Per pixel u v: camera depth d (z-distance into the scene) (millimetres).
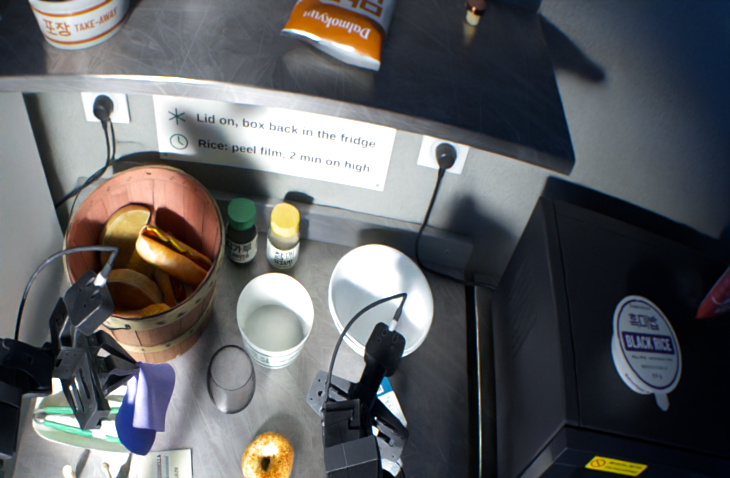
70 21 661
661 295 887
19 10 749
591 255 913
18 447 1245
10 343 680
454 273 1249
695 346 851
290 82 673
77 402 754
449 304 1222
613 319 868
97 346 787
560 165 652
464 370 1169
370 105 661
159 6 734
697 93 746
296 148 1108
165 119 1101
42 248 1244
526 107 668
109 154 1160
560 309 874
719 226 947
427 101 664
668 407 812
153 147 1169
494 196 1095
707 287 896
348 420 741
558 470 854
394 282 1188
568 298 882
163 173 1131
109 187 1129
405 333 1162
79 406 751
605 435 801
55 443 1130
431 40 709
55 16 654
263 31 709
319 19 656
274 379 1168
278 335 1198
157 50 698
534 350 951
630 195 981
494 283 1241
